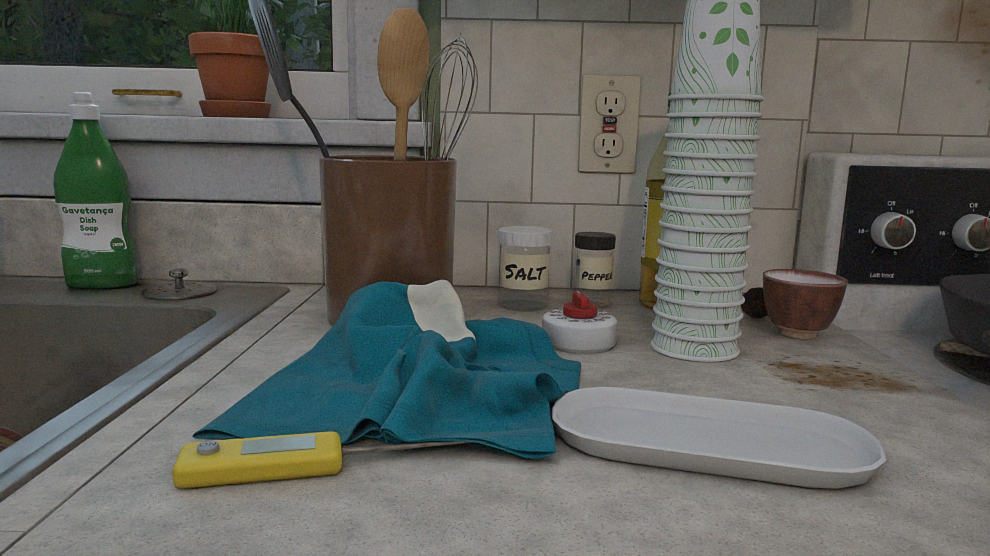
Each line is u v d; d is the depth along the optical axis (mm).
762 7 821
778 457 423
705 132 580
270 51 652
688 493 388
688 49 585
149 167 862
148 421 466
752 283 887
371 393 502
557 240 881
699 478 406
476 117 852
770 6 820
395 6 815
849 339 696
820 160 811
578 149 857
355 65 830
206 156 858
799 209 869
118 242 818
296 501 370
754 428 465
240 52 838
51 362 770
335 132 836
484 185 868
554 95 845
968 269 789
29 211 874
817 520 364
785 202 866
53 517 350
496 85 844
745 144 585
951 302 681
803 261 850
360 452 413
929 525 361
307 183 862
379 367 541
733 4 564
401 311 598
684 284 610
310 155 855
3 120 841
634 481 400
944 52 829
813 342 683
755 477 400
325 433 419
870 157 772
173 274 803
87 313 762
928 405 526
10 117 840
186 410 485
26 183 869
